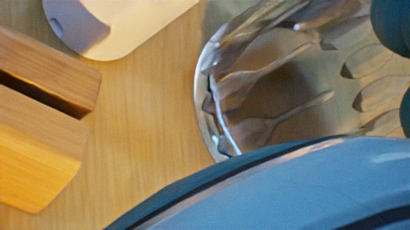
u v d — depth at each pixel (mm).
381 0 119
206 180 50
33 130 322
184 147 400
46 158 323
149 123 394
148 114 395
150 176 385
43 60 333
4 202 342
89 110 339
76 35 372
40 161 324
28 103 324
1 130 315
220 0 441
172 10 351
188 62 417
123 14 353
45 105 328
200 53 423
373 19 121
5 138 316
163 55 410
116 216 370
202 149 405
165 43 413
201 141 407
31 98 338
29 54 331
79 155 329
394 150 50
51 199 339
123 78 394
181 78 412
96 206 366
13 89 334
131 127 388
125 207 374
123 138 384
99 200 368
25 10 378
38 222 350
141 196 380
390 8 118
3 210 343
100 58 384
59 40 382
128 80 395
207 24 431
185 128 404
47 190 335
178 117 404
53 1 372
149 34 372
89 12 360
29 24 376
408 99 130
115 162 378
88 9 359
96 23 362
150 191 383
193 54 420
